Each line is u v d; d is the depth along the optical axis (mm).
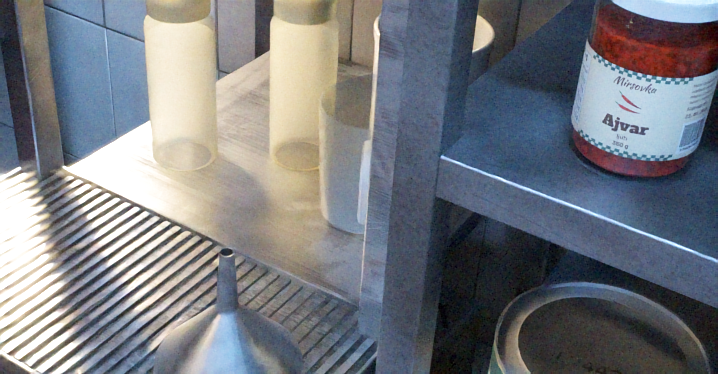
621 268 559
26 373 735
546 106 651
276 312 854
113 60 1438
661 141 559
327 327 793
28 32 862
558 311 777
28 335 767
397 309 670
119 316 794
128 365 747
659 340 756
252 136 1028
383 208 715
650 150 562
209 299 813
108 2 1387
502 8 1055
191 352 713
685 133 561
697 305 1024
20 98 897
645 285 1046
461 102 593
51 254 849
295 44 1208
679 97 544
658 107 547
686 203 567
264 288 830
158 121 1042
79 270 834
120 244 866
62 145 1601
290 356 738
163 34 1356
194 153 995
